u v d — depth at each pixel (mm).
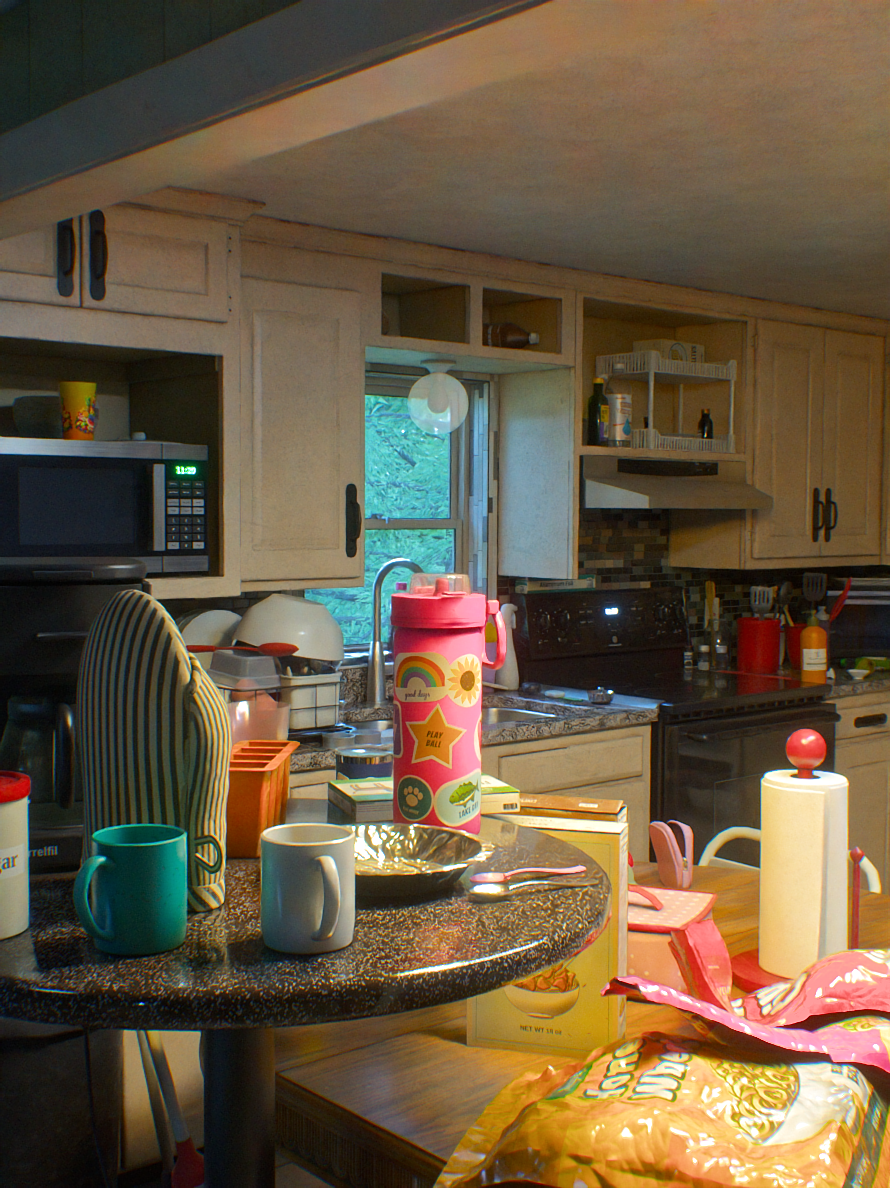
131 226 3045
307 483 3541
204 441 3322
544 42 1323
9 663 1474
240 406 3269
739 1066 1524
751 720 4183
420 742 1638
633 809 3954
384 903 1390
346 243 3586
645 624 4744
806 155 2789
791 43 2124
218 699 1363
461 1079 1738
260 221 3399
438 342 3821
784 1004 1785
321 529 3575
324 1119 1674
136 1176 3080
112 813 1379
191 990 1138
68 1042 2372
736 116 2517
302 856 1219
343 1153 1666
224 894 1419
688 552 4902
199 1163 2539
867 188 3069
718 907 2501
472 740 1655
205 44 1624
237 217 3224
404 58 1372
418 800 1643
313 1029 1902
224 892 1387
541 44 1328
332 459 3591
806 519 4915
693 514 4880
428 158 2831
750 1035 1668
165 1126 2822
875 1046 1577
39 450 2968
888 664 4943
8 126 2010
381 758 2452
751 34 2085
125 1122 2965
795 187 3064
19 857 1275
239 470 3275
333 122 1600
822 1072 1519
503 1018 1832
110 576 1507
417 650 1634
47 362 3413
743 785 4177
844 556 5099
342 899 1237
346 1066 1777
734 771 4146
